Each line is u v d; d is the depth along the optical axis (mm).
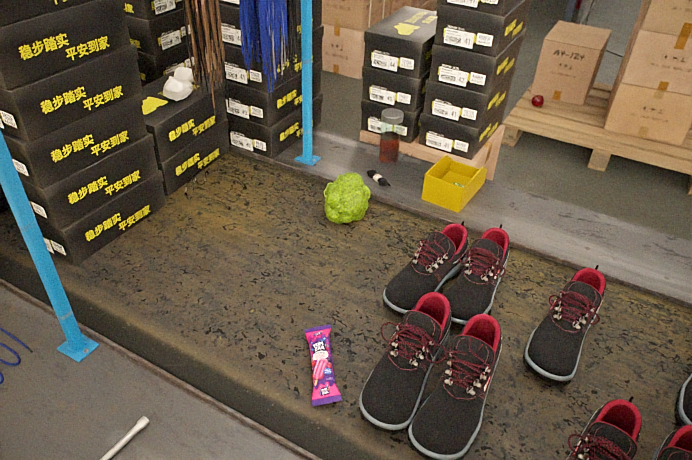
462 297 1267
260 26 1357
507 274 1438
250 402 1114
